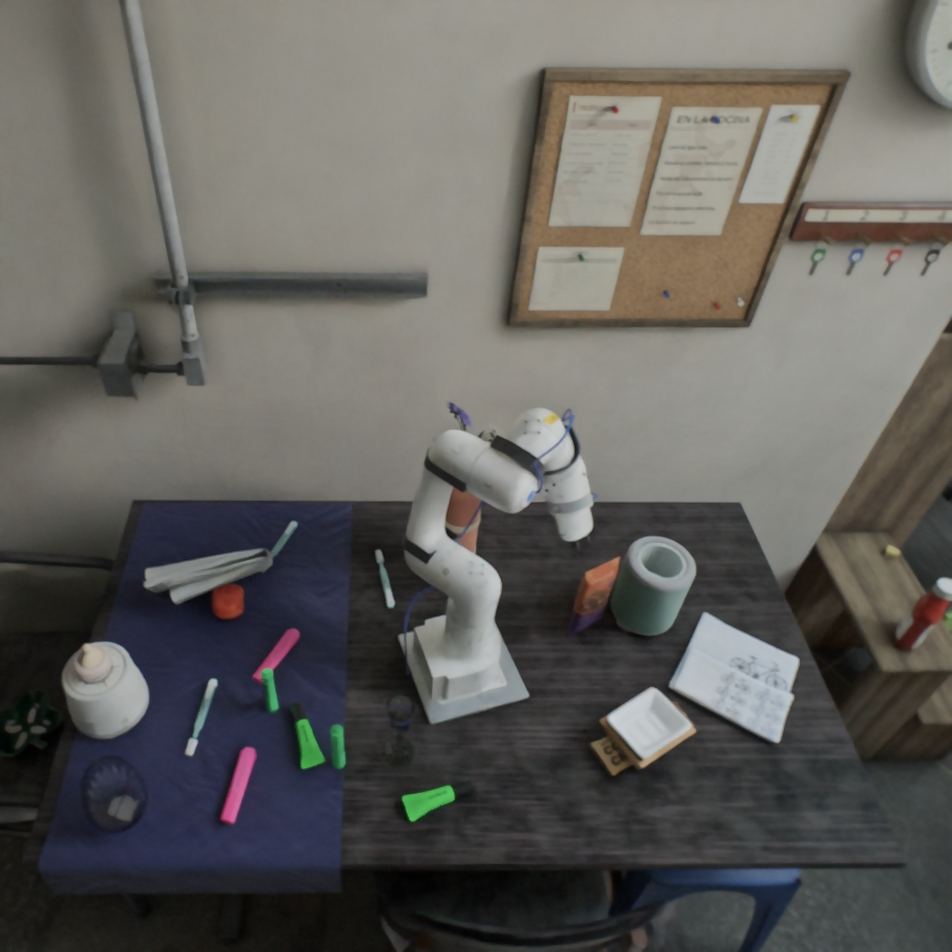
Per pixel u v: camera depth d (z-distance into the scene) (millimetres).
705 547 1668
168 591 1567
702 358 1563
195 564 1495
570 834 1237
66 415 1653
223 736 1347
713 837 1236
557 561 1636
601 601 1446
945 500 2306
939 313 1495
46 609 2123
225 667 1445
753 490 1823
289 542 1664
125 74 1192
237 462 1750
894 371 1589
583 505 1362
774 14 1142
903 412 1752
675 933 1772
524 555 1647
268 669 1308
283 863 1198
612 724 1305
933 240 1375
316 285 1441
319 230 1369
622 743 1292
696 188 1308
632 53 1176
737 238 1372
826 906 1816
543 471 1162
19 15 1136
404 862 1204
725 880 1440
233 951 1736
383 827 1241
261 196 1326
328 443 1713
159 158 1234
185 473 1773
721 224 1353
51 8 1130
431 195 1326
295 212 1346
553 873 1440
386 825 1243
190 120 1239
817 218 1344
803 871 1871
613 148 1261
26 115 1232
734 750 1341
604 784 1296
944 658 1752
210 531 1683
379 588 1580
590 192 1311
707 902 1819
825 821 1256
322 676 1433
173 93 1211
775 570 2027
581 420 1672
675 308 1469
